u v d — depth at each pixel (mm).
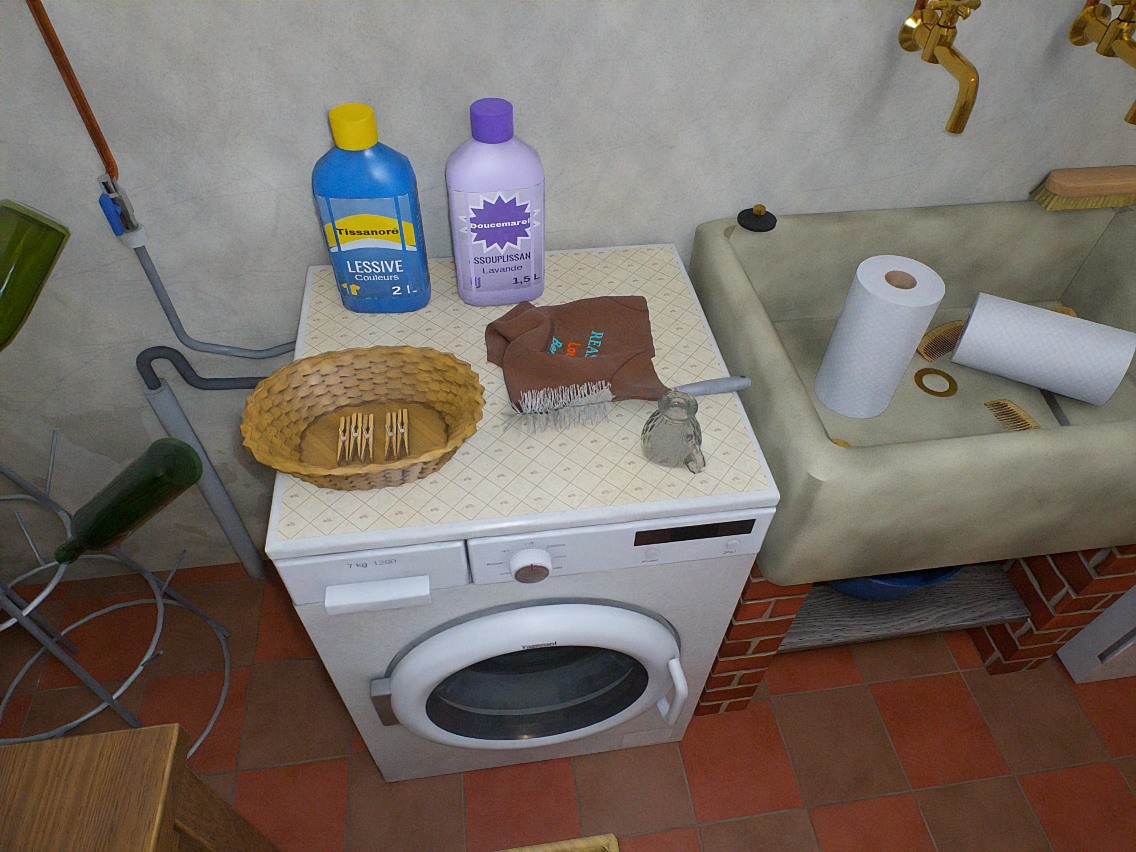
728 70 1048
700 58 1030
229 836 1076
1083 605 1390
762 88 1075
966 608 1476
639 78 1038
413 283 1039
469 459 894
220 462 1497
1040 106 1163
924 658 1642
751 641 1293
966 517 973
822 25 1020
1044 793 1458
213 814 1027
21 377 1268
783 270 1266
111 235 1099
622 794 1438
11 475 1058
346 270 1014
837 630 1437
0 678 1561
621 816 1411
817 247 1239
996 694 1590
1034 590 1458
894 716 1553
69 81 916
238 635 1639
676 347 1040
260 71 960
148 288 1175
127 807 838
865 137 1159
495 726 1219
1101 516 1026
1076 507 996
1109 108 1183
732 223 1202
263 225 1123
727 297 1093
